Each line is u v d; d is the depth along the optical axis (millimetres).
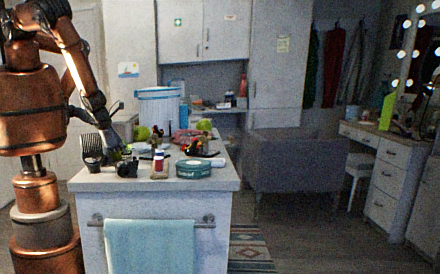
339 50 3279
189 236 1157
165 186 1159
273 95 3210
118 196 1231
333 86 3468
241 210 3158
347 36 3292
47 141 1436
